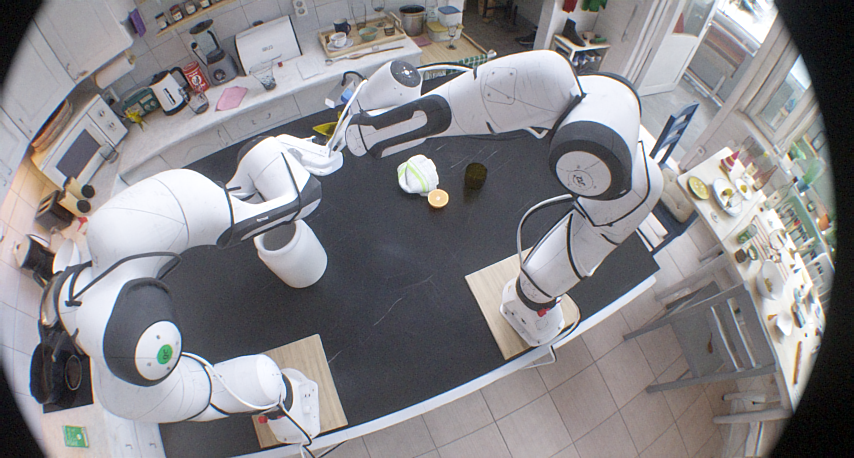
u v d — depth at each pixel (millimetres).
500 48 3029
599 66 2544
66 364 717
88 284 221
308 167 687
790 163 1032
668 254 1775
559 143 327
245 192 548
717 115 1592
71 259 873
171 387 316
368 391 811
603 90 334
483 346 857
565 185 357
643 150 339
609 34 2281
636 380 1411
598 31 2383
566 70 333
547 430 1349
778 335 750
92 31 794
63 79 834
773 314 805
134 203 267
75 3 632
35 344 736
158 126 1347
